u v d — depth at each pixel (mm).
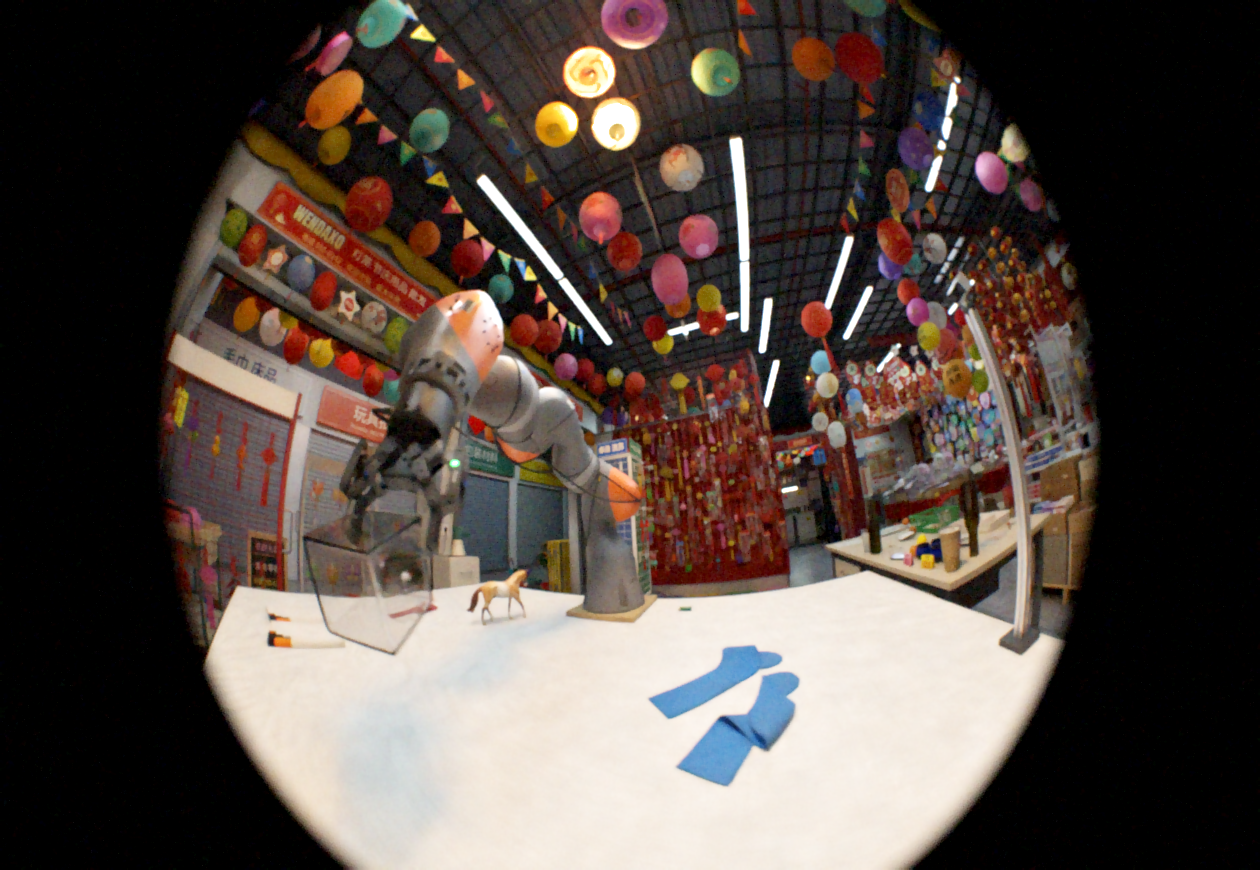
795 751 181
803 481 7419
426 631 562
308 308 950
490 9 636
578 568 4050
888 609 407
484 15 669
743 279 2601
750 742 221
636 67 1368
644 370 4464
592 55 662
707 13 852
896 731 123
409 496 4807
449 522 2042
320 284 862
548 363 3818
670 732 276
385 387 2111
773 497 3219
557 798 161
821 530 6718
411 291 1616
